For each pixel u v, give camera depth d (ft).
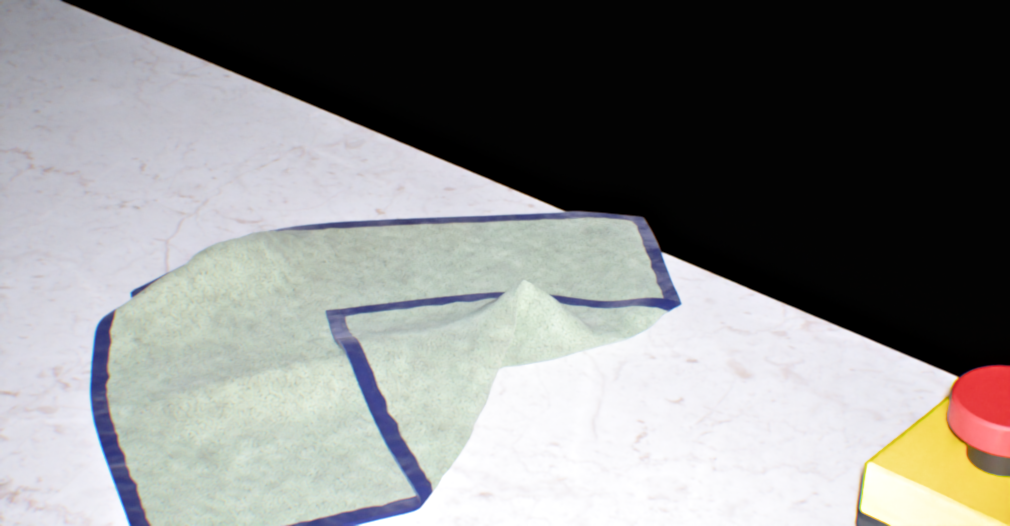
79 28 3.625
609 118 4.480
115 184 3.067
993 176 3.818
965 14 3.722
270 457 2.410
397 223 2.947
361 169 3.120
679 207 4.434
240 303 2.716
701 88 4.255
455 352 2.528
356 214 2.986
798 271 4.262
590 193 4.614
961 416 2.075
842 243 4.147
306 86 5.197
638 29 4.316
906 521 2.115
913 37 3.825
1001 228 3.851
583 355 2.639
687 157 4.360
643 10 4.285
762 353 2.648
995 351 3.974
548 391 2.561
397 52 4.895
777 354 2.646
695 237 4.435
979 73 3.751
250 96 3.361
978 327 3.981
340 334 2.635
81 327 2.688
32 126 3.251
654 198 4.478
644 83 4.365
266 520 2.297
